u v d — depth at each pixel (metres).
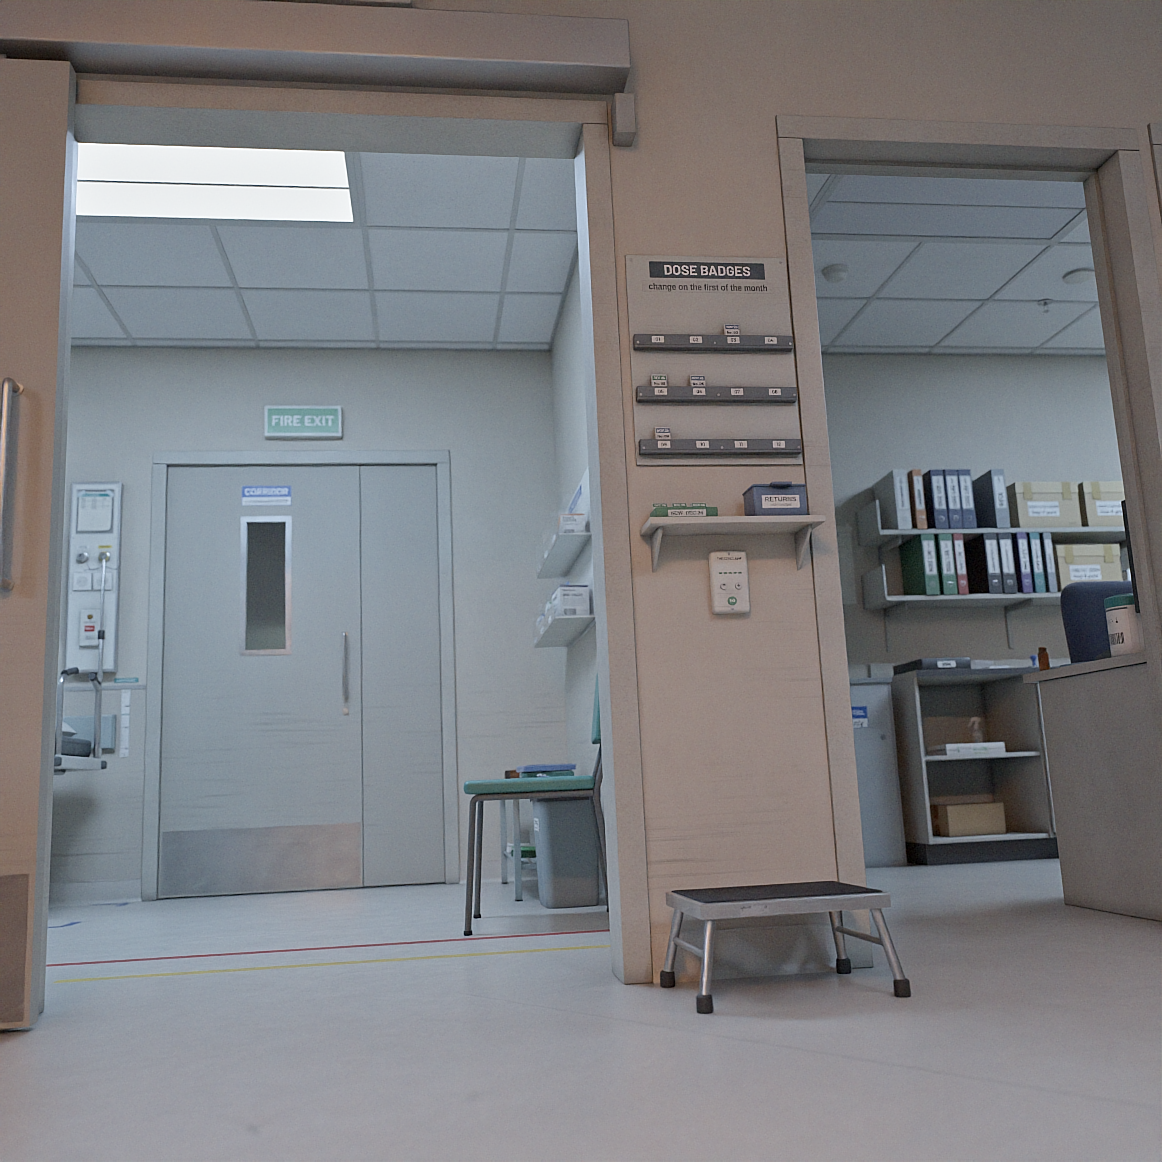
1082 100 3.117
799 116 2.975
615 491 2.718
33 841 2.335
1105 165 3.146
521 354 5.939
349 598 5.605
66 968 3.148
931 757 5.291
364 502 5.703
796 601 2.740
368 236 4.656
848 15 3.067
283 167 4.117
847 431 6.105
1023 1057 1.739
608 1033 2.033
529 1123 1.512
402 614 5.625
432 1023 2.188
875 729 5.383
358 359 5.816
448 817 5.443
